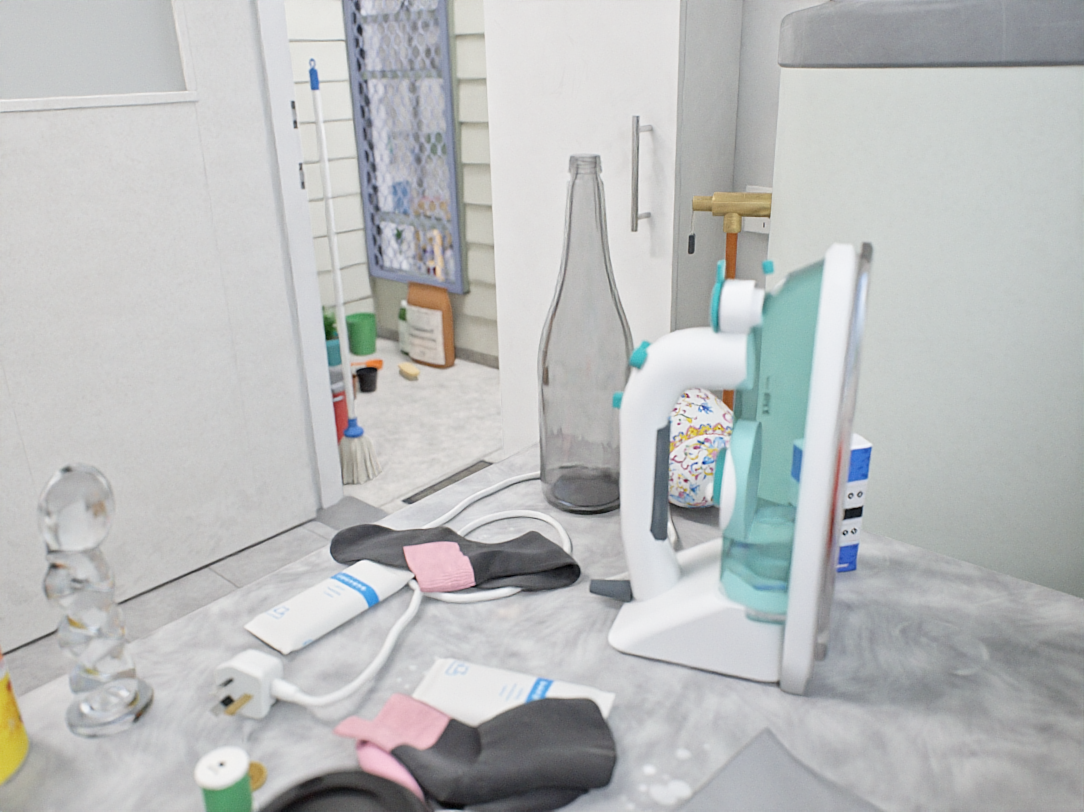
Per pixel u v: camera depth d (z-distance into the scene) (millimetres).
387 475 2937
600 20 1309
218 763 470
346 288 4184
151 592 2317
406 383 3771
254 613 664
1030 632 619
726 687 573
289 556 2469
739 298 532
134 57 1995
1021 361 697
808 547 532
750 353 539
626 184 1365
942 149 684
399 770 484
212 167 2170
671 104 1273
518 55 1429
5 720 509
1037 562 747
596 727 520
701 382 557
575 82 1371
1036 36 620
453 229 3772
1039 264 669
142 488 2232
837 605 655
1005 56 634
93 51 2090
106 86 2130
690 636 582
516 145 1487
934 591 669
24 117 1848
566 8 1342
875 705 554
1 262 1880
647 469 595
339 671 598
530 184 1493
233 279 2281
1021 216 664
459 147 3649
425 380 3800
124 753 532
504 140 1502
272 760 523
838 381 512
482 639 627
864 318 503
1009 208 666
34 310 1949
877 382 779
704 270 1432
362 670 599
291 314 2485
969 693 562
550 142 1438
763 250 1443
